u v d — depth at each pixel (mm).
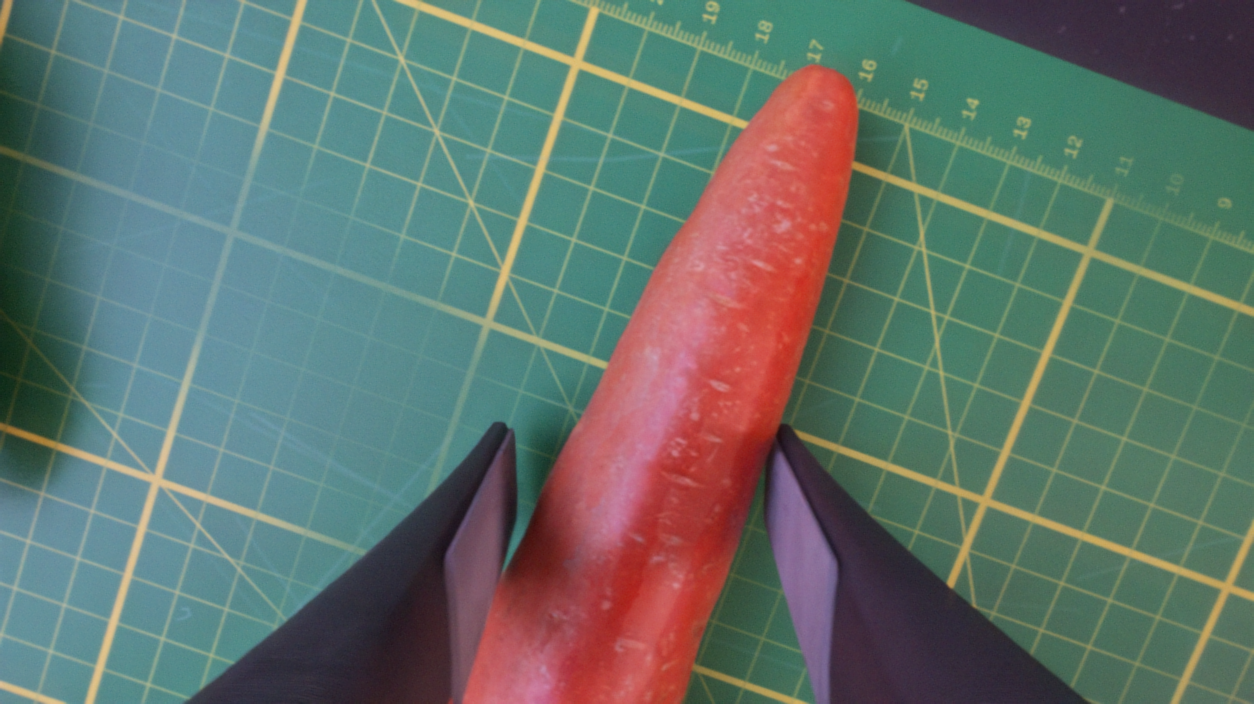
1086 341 160
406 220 158
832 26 154
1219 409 161
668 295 133
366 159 157
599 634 127
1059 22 155
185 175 158
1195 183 156
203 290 160
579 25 154
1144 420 161
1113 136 156
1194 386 160
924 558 165
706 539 131
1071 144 156
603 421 134
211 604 167
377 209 158
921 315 159
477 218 158
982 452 162
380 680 80
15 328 161
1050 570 165
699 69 155
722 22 154
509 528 145
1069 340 160
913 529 164
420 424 162
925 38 154
